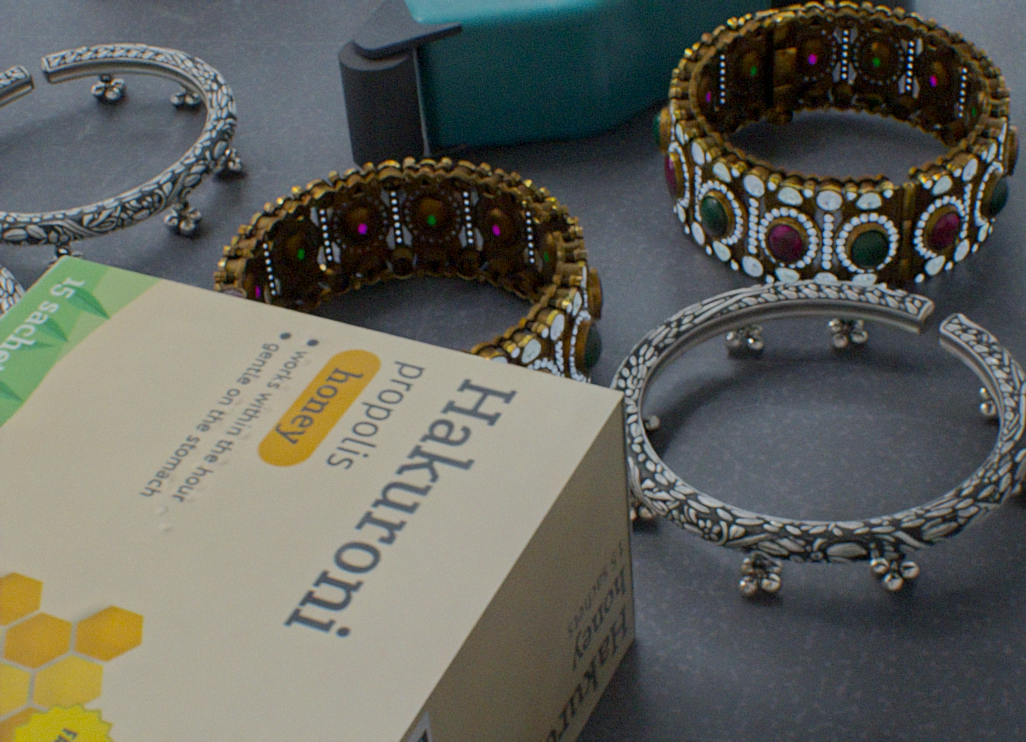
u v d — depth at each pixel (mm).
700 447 352
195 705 245
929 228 373
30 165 443
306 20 484
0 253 414
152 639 254
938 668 307
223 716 243
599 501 287
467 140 427
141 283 316
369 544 265
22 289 385
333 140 440
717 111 424
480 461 276
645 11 421
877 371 364
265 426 285
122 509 274
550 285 350
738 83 423
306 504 272
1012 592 318
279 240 382
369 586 259
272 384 293
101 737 242
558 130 427
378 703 243
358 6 487
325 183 383
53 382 297
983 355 345
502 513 268
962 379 360
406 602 256
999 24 457
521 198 373
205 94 436
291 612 256
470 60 415
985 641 310
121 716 244
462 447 279
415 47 415
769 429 354
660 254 397
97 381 297
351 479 275
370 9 486
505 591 261
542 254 379
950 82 412
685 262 394
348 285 395
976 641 310
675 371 368
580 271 353
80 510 274
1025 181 407
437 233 393
